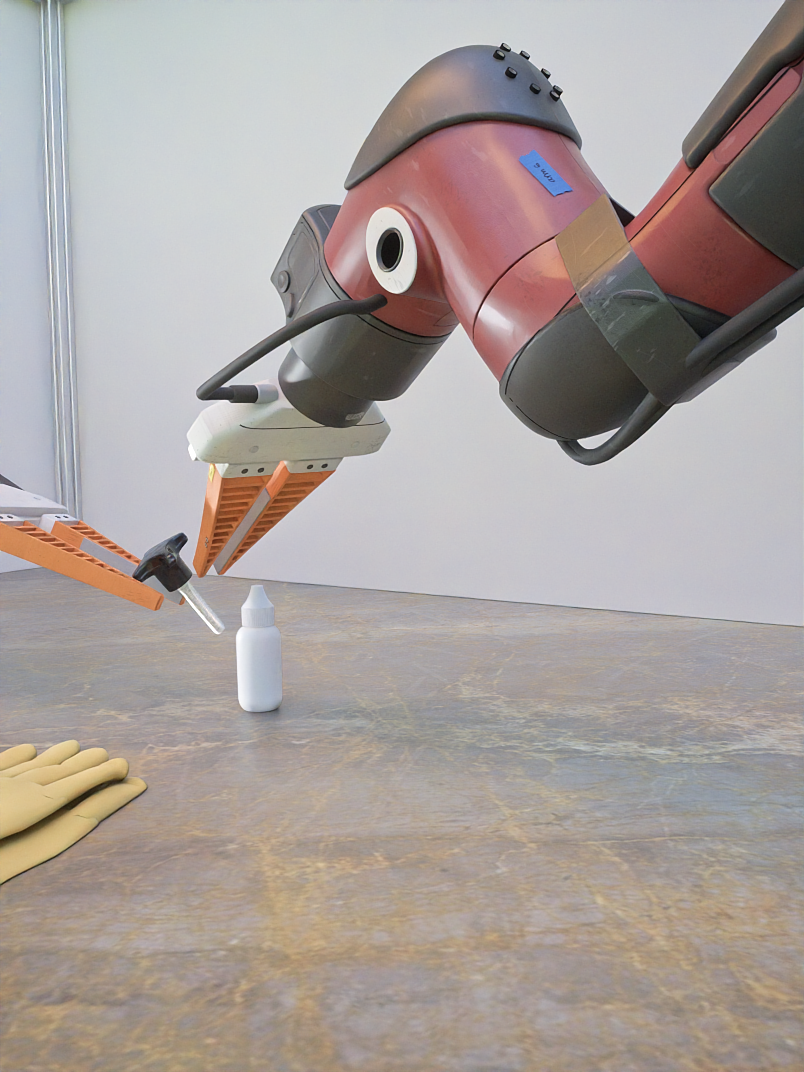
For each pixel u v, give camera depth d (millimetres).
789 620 982
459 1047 304
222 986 341
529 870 431
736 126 310
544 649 893
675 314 336
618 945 364
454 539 1200
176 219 1423
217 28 1347
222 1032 313
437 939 372
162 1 1403
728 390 997
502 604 1145
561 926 380
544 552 1132
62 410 1563
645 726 646
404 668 827
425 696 734
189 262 1415
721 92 319
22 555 666
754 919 382
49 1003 330
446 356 1184
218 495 593
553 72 1074
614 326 346
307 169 1279
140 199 1463
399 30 1181
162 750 611
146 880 426
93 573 671
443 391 1190
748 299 333
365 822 490
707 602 1028
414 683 774
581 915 389
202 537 649
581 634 959
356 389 514
